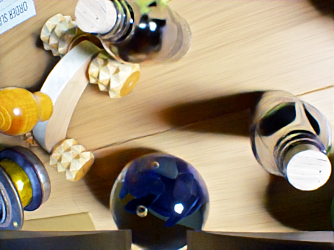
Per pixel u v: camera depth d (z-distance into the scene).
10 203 0.210
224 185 0.196
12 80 0.239
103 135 0.220
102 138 0.221
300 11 0.149
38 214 0.281
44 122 0.179
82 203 0.251
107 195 0.237
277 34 0.157
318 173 0.077
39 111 0.154
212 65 0.176
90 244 0.050
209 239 0.060
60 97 0.173
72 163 0.203
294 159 0.078
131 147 0.214
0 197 0.205
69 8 0.199
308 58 0.155
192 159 0.199
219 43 0.170
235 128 0.182
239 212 0.198
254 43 0.163
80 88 0.190
